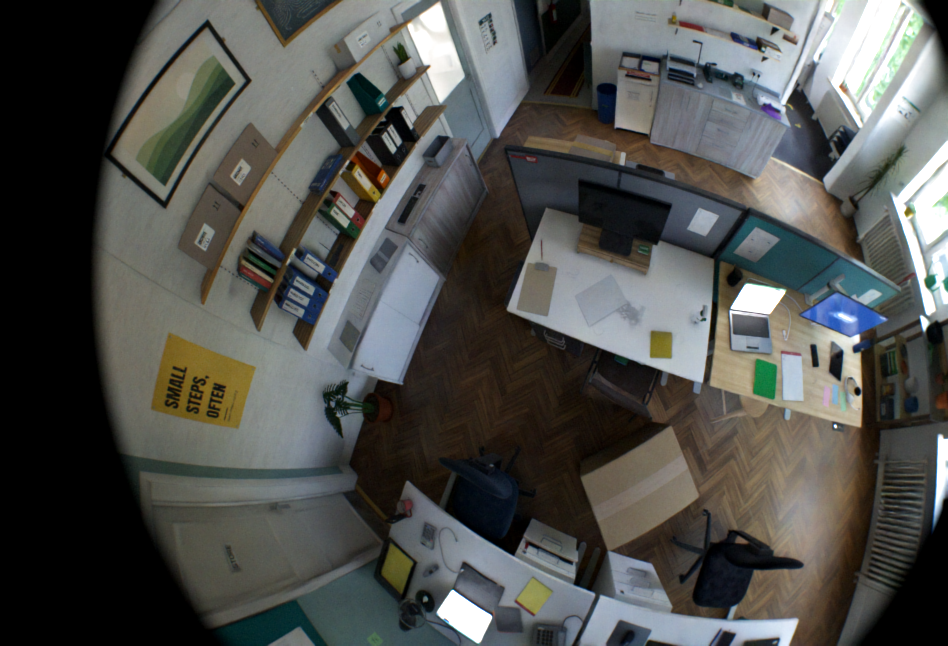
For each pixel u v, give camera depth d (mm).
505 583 998
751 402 1328
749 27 1629
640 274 1627
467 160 2628
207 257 619
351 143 1403
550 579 984
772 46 1525
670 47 2321
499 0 2590
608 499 1288
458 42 2380
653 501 1225
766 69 1845
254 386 1083
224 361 851
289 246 1163
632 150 3073
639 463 1344
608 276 1662
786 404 1070
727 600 802
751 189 2545
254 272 949
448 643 815
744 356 1265
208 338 747
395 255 1984
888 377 1108
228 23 445
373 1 1258
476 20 2386
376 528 1624
